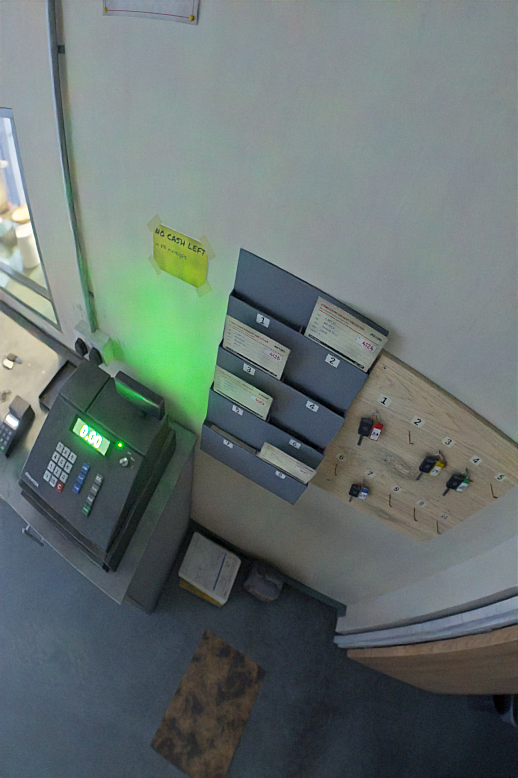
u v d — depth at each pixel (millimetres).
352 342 547
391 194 395
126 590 748
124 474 731
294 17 299
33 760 927
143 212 595
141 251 664
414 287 462
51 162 592
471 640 783
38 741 984
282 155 428
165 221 589
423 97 298
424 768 1215
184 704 1277
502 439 523
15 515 1523
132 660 1333
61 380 1015
